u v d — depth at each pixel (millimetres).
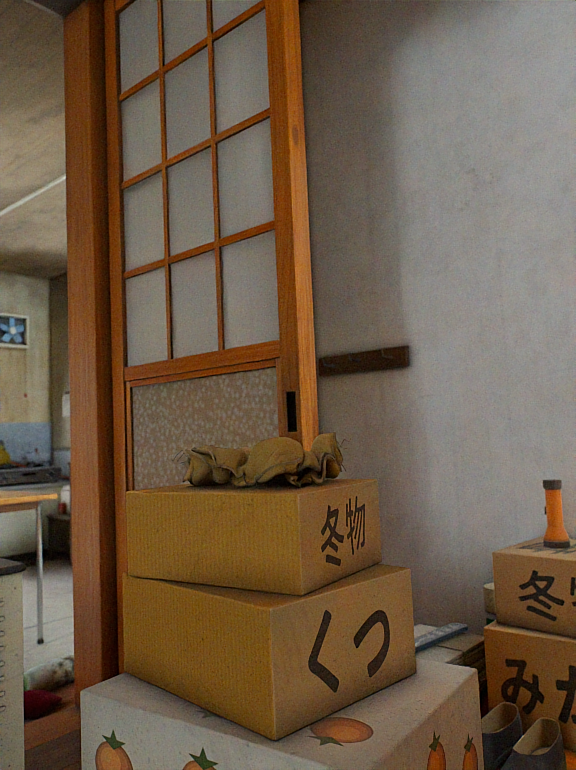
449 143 1867
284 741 637
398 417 1953
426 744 673
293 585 691
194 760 679
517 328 1717
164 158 1453
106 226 1601
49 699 1605
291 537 695
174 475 1407
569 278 1632
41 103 3041
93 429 1543
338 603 714
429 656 1516
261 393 1239
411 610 803
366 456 2027
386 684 758
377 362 1992
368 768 579
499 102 1770
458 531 1812
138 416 1501
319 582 716
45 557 5393
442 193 1877
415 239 1933
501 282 1750
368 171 2054
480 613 1762
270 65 1231
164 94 1468
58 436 6032
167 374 1417
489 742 1240
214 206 1335
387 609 771
